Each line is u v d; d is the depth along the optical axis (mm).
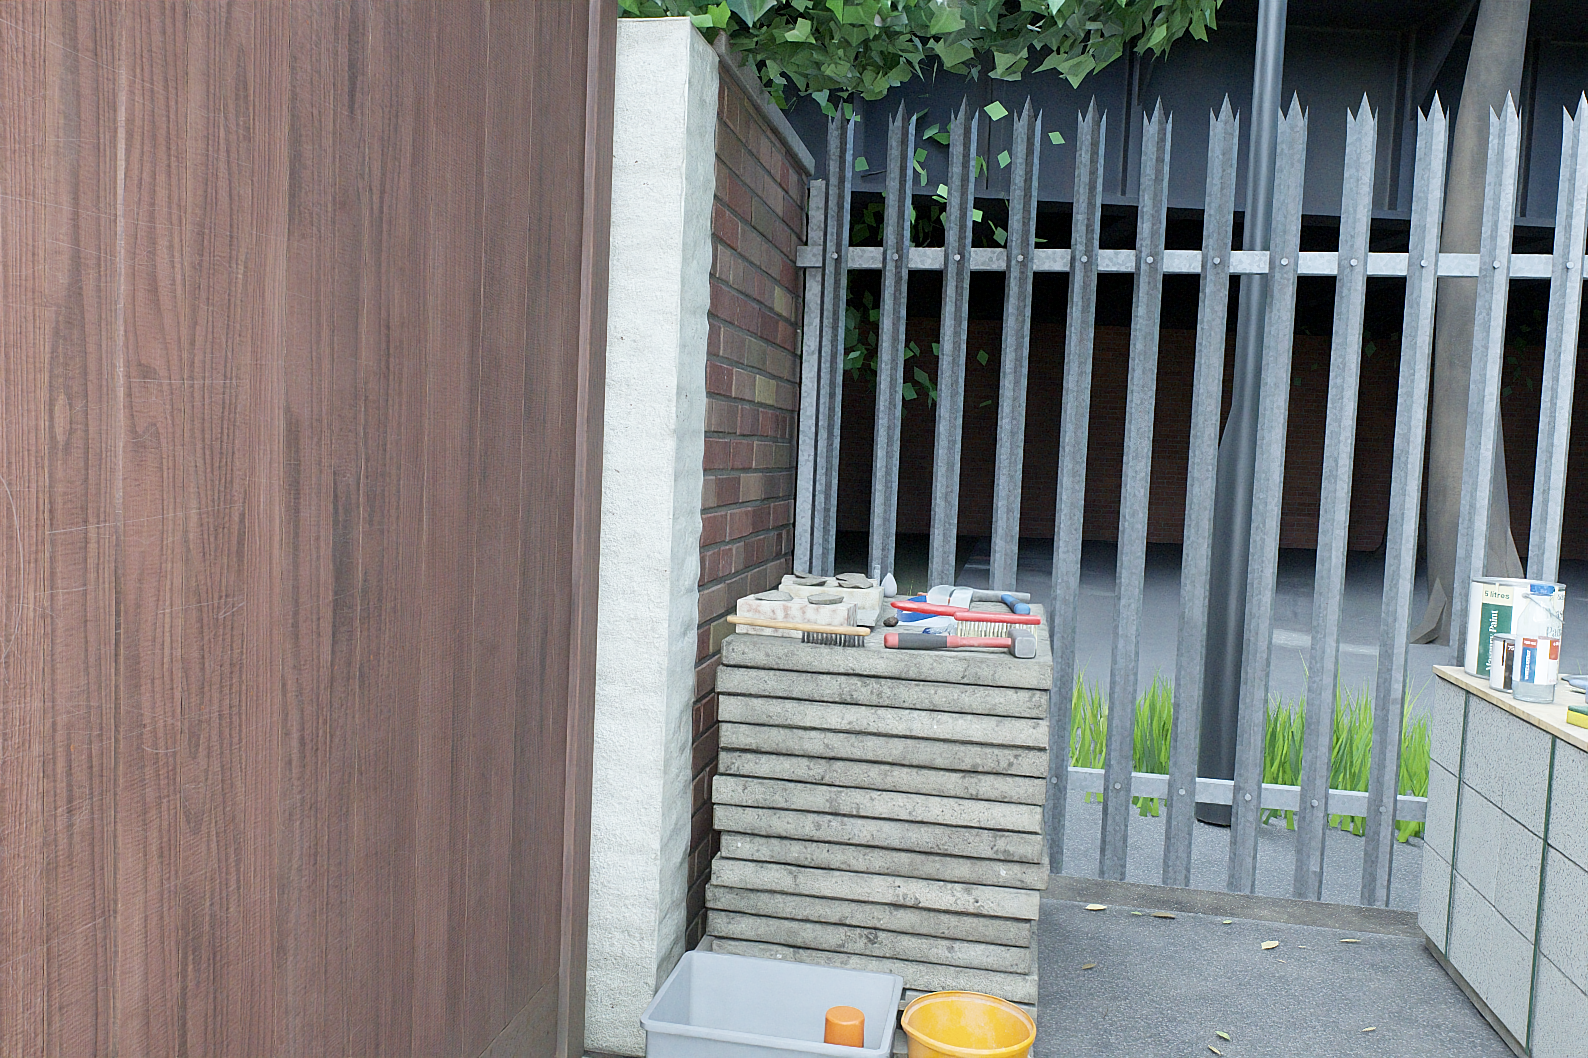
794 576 2805
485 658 1739
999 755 2169
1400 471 2900
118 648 1027
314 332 1279
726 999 2232
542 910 2014
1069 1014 2456
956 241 3070
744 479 2707
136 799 1055
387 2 1385
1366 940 2918
